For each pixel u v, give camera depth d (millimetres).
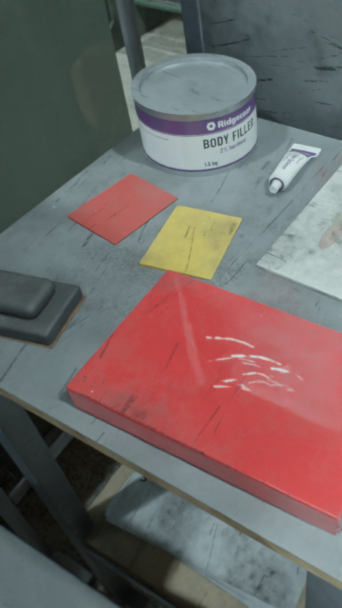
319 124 807
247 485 427
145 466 452
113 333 507
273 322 512
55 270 607
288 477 412
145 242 634
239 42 786
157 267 603
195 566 911
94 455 1394
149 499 986
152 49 2941
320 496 402
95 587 1190
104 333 546
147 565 918
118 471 1029
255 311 521
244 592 884
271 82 802
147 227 652
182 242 628
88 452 1400
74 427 478
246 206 674
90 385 470
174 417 448
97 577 1106
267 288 582
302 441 431
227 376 473
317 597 495
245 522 420
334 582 403
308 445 429
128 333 507
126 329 510
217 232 640
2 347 537
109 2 2788
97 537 950
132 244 632
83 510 916
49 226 657
